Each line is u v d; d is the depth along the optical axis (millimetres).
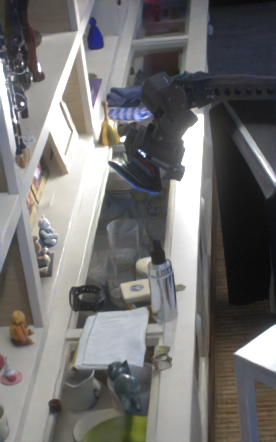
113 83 3363
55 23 2827
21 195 2012
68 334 2151
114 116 3103
